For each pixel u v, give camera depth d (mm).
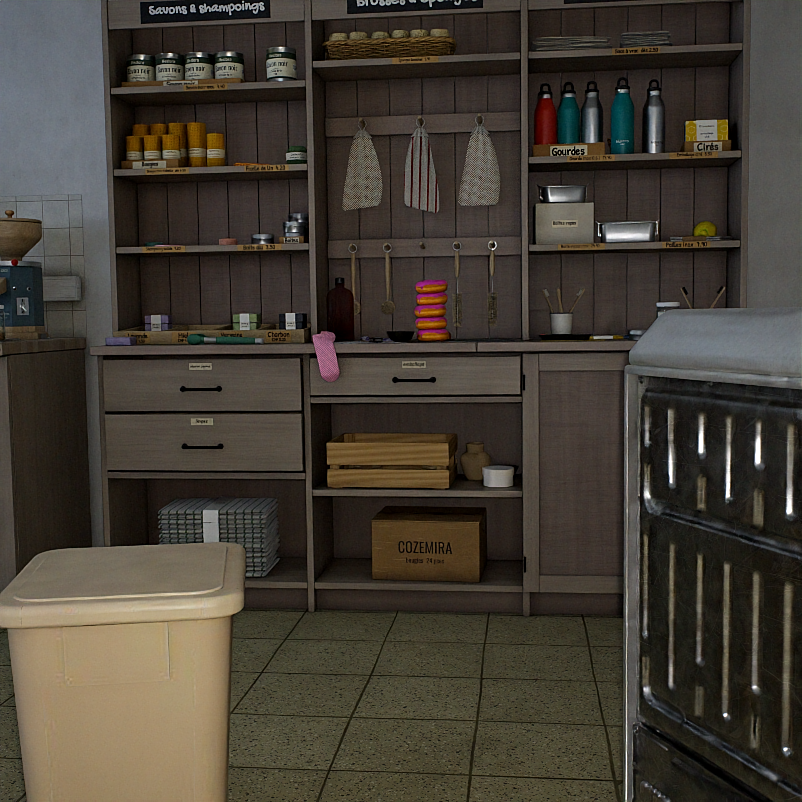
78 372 3821
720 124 3394
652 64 3486
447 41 3452
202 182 3762
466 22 3610
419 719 2544
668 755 1733
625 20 3549
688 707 1663
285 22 3479
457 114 3621
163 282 3809
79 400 3828
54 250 3880
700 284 3592
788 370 1402
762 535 1494
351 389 3378
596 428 3305
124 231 3673
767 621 1474
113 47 3580
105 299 3874
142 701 1697
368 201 3627
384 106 3666
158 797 1722
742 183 3338
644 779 1823
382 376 3363
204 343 3487
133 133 3684
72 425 3768
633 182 3590
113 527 3564
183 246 3566
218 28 3710
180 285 3802
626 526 1801
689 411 1629
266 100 3687
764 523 1489
